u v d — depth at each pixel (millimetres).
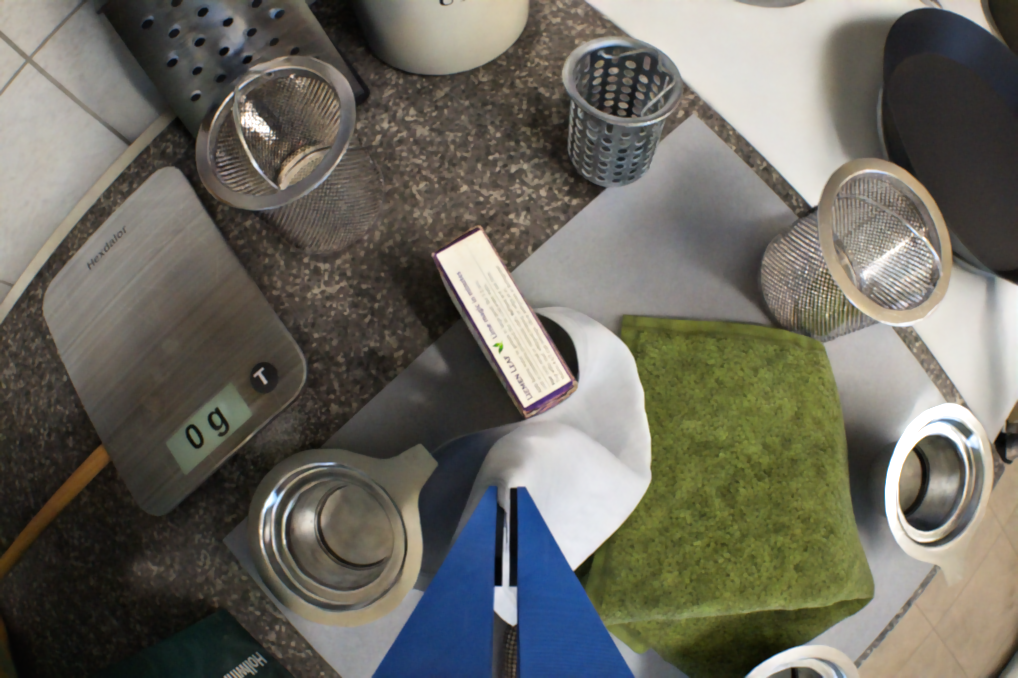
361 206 331
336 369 350
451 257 282
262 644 322
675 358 331
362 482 291
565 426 277
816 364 318
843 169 260
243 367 333
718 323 333
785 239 315
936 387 339
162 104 371
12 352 355
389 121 376
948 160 375
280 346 335
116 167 373
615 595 283
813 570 259
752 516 284
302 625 322
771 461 298
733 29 407
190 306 339
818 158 389
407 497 280
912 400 338
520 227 362
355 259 361
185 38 243
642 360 333
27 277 362
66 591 325
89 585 327
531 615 119
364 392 348
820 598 254
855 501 329
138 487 321
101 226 350
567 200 365
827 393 312
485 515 158
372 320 354
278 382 331
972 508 275
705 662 290
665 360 332
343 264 360
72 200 361
